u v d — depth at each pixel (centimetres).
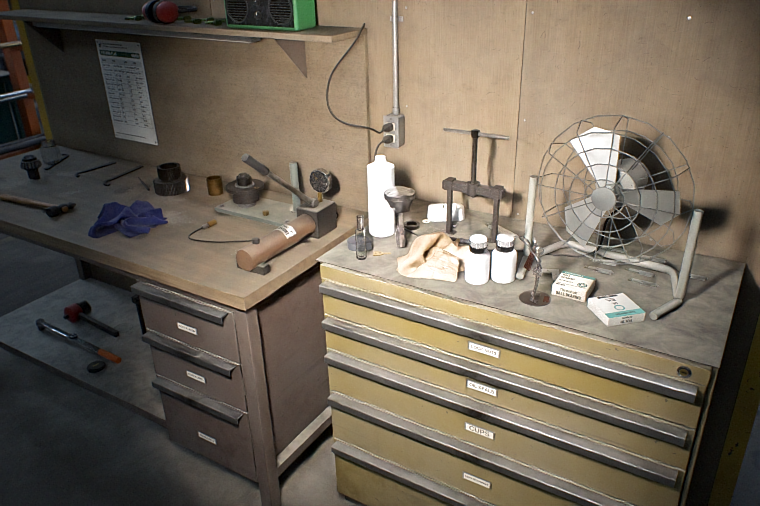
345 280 185.0
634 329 151.4
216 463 252.1
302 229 211.8
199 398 222.3
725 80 165.2
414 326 178.2
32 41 304.7
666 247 189.6
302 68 226.9
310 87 231.1
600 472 164.6
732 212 176.5
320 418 247.8
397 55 209.2
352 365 192.9
